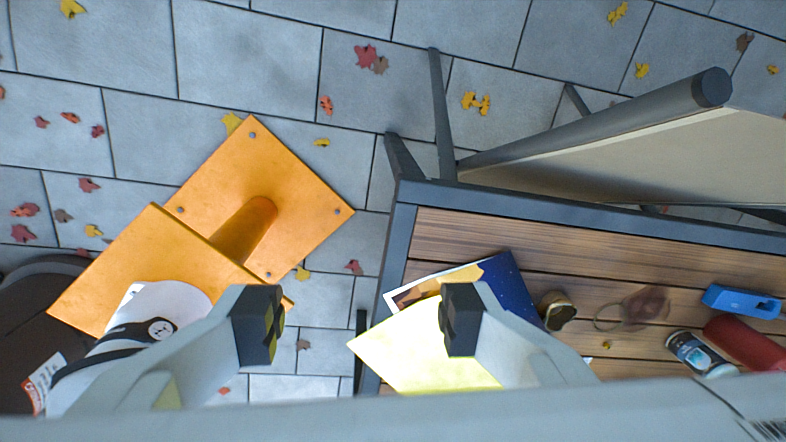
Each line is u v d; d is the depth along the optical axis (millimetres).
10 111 959
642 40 1099
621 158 384
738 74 1188
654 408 52
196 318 608
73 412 53
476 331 90
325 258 1284
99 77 953
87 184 1064
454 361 579
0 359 836
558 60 1091
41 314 971
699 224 529
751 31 1132
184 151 1062
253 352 84
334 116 1077
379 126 1108
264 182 1122
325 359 1494
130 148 1039
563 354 72
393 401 51
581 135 313
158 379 60
